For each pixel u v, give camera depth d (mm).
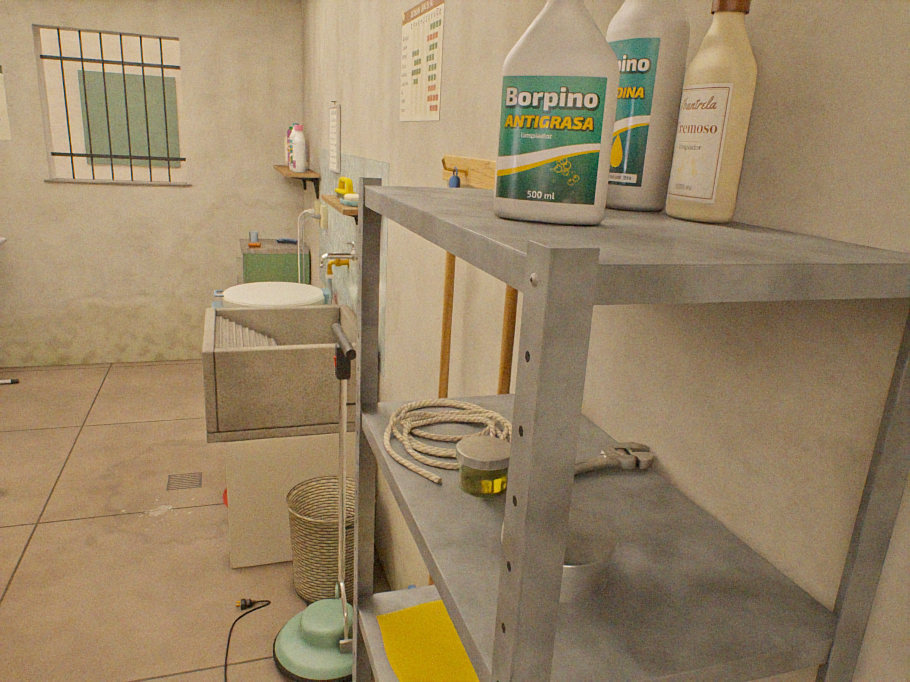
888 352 569
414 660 991
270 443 2470
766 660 558
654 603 610
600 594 618
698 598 620
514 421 446
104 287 4537
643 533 720
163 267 4613
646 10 700
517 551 451
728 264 431
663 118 725
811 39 629
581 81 549
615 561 669
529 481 429
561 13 548
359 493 1036
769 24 677
